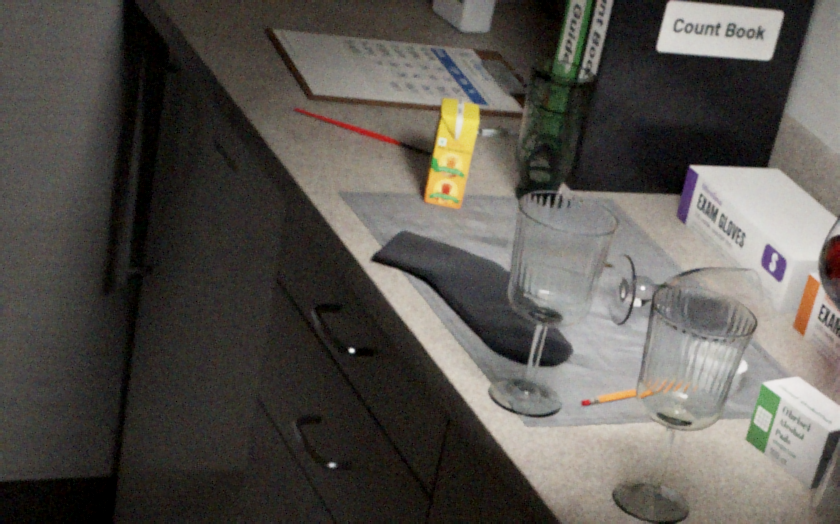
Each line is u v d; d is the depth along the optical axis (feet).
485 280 6.488
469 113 6.914
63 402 9.530
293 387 7.291
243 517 7.873
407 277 6.453
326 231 6.699
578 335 6.395
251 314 7.922
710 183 7.287
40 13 8.423
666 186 7.652
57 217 8.980
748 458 5.960
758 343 6.687
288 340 7.306
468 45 8.634
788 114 7.840
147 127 8.941
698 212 7.362
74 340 9.370
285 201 7.516
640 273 6.950
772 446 5.973
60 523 9.894
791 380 6.024
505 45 8.759
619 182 7.540
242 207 7.935
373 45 8.270
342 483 6.935
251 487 7.759
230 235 8.080
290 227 7.215
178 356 8.777
